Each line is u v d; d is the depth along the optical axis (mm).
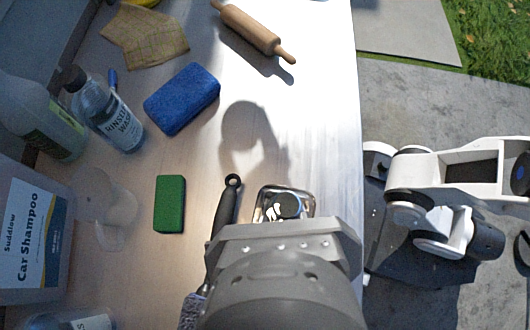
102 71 527
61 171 460
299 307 101
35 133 360
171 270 404
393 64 1543
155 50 525
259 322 94
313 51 523
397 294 1154
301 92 493
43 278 336
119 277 401
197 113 486
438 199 665
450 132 1397
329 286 122
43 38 450
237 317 100
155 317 382
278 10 561
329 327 94
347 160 451
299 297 108
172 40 537
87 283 398
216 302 120
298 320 94
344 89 494
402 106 1451
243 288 119
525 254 1128
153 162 459
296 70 509
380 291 1163
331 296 114
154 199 416
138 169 456
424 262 1035
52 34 471
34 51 434
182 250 413
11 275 278
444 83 1499
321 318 98
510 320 1068
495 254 872
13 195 292
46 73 474
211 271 216
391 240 1070
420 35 1611
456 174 638
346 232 200
